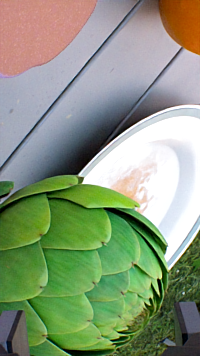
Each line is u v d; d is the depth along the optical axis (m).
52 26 0.435
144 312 0.410
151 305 0.411
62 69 0.481
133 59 0.529
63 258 0.376
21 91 0.464
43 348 0.391
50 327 0.381
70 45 0.474
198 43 0.484
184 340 0.242
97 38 0.489
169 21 0.487
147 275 0.398
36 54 0.439
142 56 0.535
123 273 0.384
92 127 0.537
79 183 0.447
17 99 0.465
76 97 0.506
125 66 0.527
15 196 0.401
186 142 0.615
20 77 0.457
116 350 2.657
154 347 2.839
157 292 0.404
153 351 2.917
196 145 0.626
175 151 0.629
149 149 0.600
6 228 0.385
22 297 0.373
